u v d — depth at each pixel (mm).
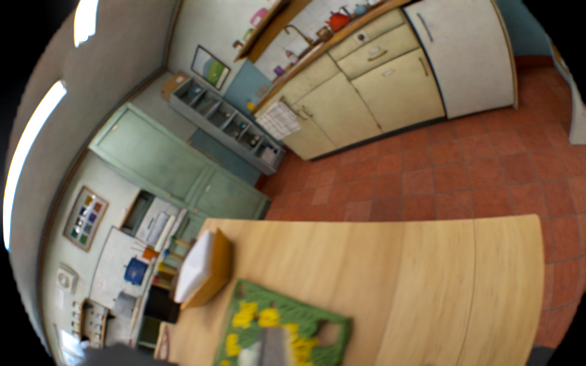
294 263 147
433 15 397
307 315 102
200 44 1341
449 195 738
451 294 58
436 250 75
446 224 77
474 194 632
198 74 1745
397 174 1060
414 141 1076
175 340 251
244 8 951
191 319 241
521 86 461
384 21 540
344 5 803
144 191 1583
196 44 1340
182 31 1167
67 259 779
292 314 112
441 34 463
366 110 1088
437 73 659
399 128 1168
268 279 160
